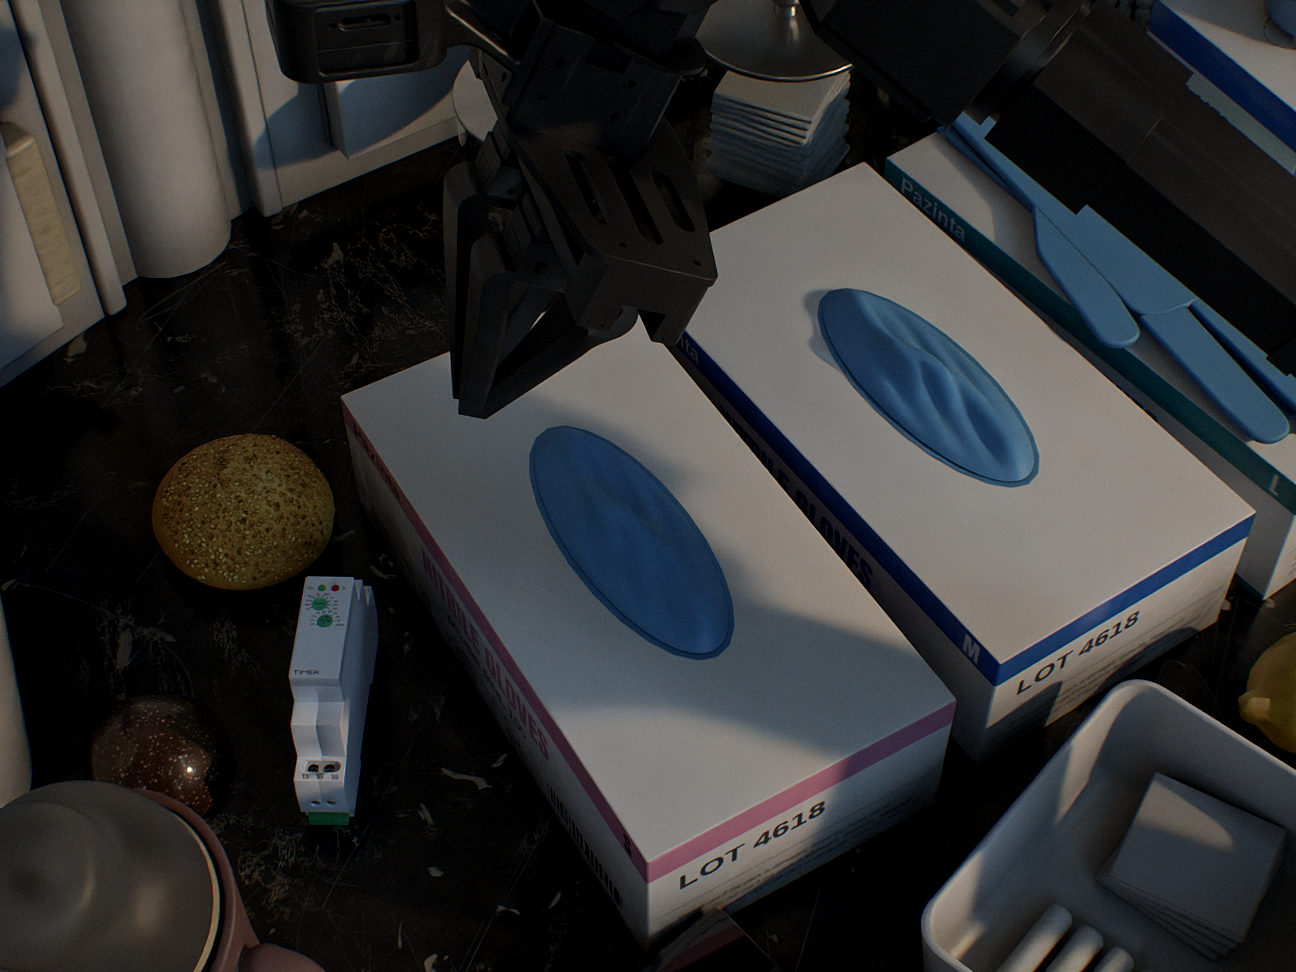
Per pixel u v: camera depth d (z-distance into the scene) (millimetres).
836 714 665
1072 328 800
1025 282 812
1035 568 706
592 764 653
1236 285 526
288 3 516
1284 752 735
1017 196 832
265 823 719
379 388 766
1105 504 725
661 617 687
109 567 798
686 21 562
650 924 662
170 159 860
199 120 866
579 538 710
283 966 577
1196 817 696
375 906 696
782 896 698
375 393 765
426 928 691
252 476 781
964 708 716
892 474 735
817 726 662
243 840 714
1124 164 517
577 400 761
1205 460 768
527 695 683
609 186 566
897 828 715
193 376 868
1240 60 865
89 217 846
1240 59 866
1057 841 707
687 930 663
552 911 695
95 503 820
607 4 549
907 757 680
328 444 841
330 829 717
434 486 733
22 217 794
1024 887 696
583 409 758
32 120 799
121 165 855
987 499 727
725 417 788
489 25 557
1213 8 890
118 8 795
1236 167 534
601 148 584
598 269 540
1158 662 763
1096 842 708
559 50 557
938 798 724
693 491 731
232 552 770
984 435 739
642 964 658
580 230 537
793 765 652
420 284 905
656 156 597
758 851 667
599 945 686
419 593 778
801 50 862
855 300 782
